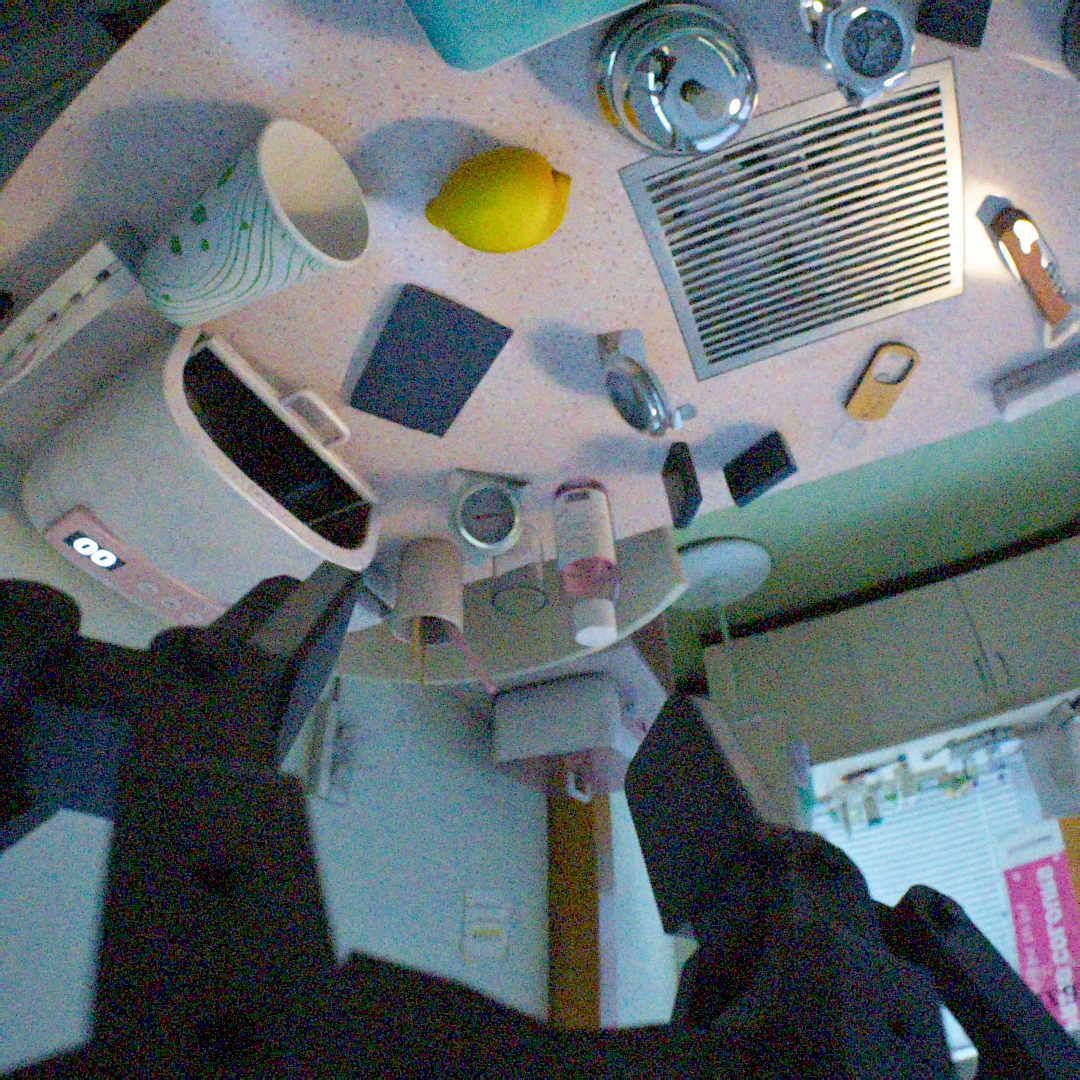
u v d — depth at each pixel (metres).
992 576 1.590
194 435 0.325
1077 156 0.196
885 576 1.818
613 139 0.258
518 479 0.467
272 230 0.235
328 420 0.426
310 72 0.237
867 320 0.321
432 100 0.249
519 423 0.420
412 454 0.451
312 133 0.255
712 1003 0.055
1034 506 1.457
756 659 1.968
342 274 0.331
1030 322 0.292
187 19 0.211
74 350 0.374
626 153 0.263
